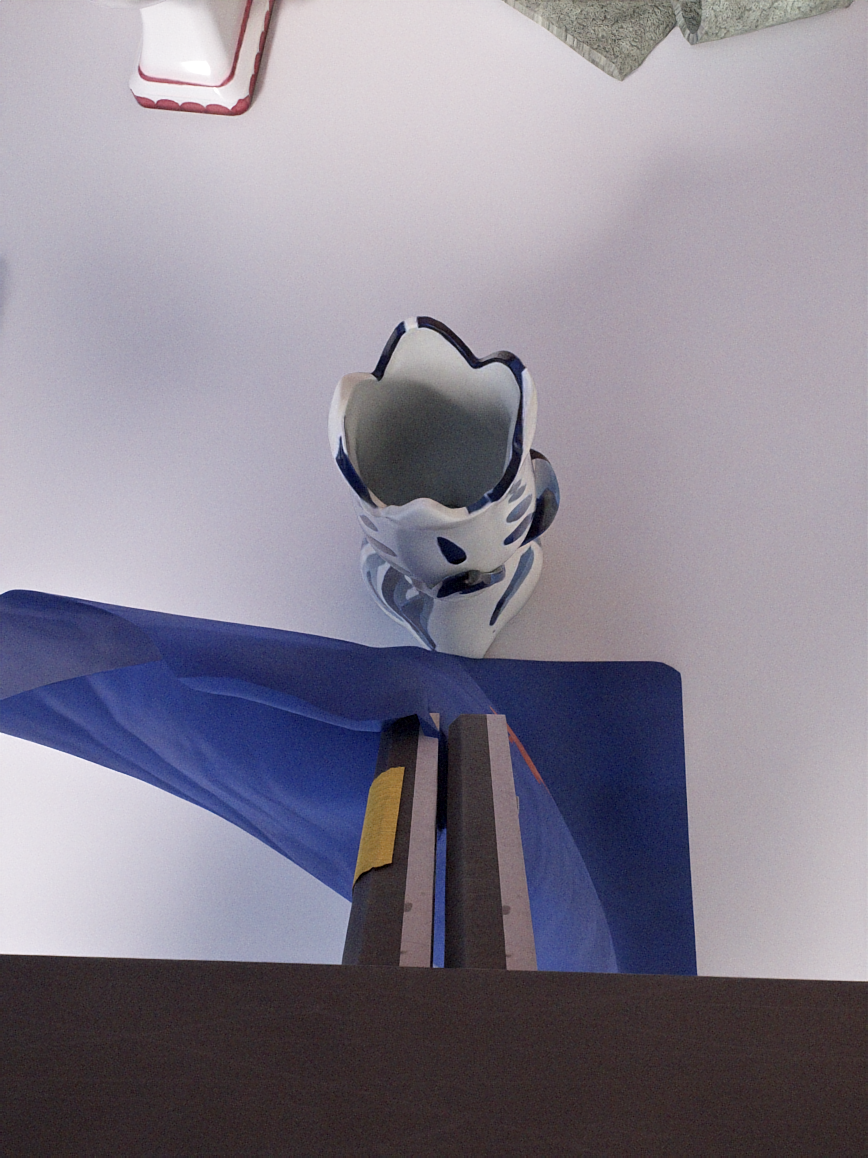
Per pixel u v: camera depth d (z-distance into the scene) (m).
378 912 0.084
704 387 0.316
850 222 0.328
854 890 0.273
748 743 0.286
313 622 0.303
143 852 0.287
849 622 0.293
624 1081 0.056
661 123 0.343
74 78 0.363
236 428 0.322
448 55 0.356
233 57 0.344
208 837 0.287
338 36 0.361
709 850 0.278
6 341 0.335
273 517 0.313
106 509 0.317
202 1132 0.053
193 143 0.352
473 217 0.337
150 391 0.327
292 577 0.307
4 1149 0.052
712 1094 0.055
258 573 0.308
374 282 0.333
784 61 0.347
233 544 0.311
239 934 0.280
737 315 0.322
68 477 0.320
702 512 0.305
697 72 0.348
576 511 0.307
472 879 0.089
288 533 0.311
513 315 0.327
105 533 0.314
